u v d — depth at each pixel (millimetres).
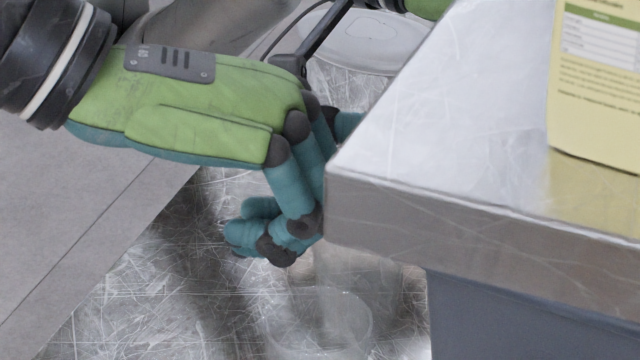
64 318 2610
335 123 804
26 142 3014
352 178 595
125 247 2759
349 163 599
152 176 2925
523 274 587
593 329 1071
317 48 1175
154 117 719
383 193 593
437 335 1145
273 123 732
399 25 1319
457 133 614
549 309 1064
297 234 743
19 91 716
